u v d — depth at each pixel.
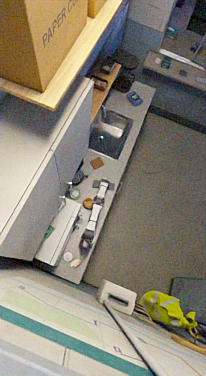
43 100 0.646
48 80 0.656
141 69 2.917
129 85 2.389
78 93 0.965
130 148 2.142
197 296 1.950
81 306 0.797
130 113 2.304
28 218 0.868
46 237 1.434
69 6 0.615
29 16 0.457
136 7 2.304
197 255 2.755
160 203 2.952
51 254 1.437
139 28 2.476
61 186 1.219
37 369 0.234
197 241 2.823
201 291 1.922
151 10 2.277
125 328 0.625
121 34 2.512
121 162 2.071
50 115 0.903
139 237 2.742
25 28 0.480
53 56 0.631
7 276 0.771
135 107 2.344
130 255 2.646
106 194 1.931
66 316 0.554
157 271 2.619
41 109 0.908
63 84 0.678
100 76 1.893
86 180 1.955
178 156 3.274
